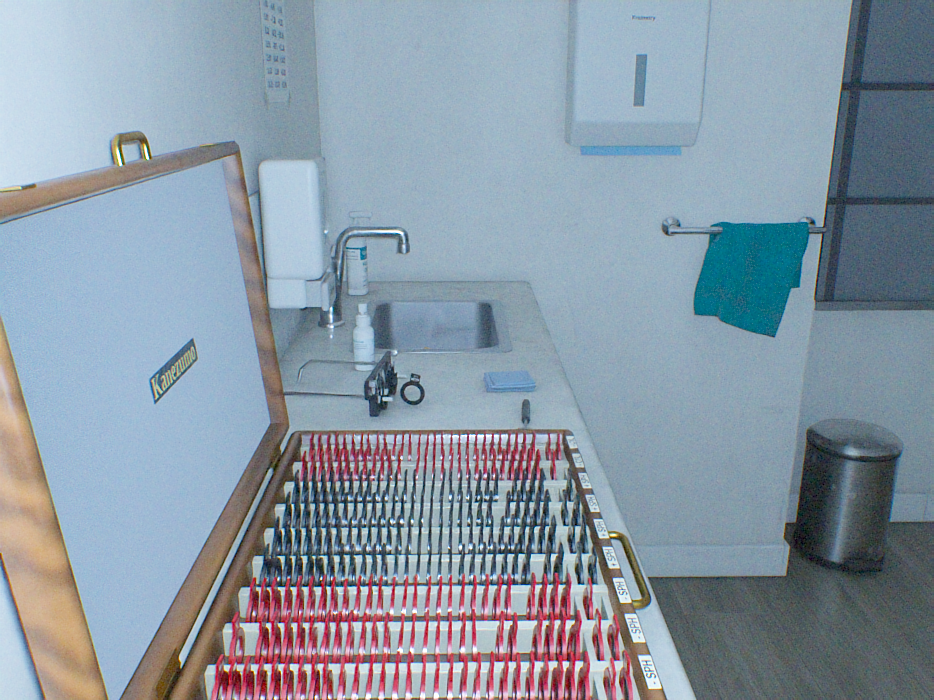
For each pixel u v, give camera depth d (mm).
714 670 1959
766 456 2244
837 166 2277
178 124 955
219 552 740
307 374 1400
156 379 680
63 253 547
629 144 1902
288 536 804
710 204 2041
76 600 478
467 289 1996
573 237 2060
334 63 1931
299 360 1472
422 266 2076
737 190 2032
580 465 943
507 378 1341
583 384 2175
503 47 1926
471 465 979
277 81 1489
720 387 2183
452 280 2087
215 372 834
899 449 2283
